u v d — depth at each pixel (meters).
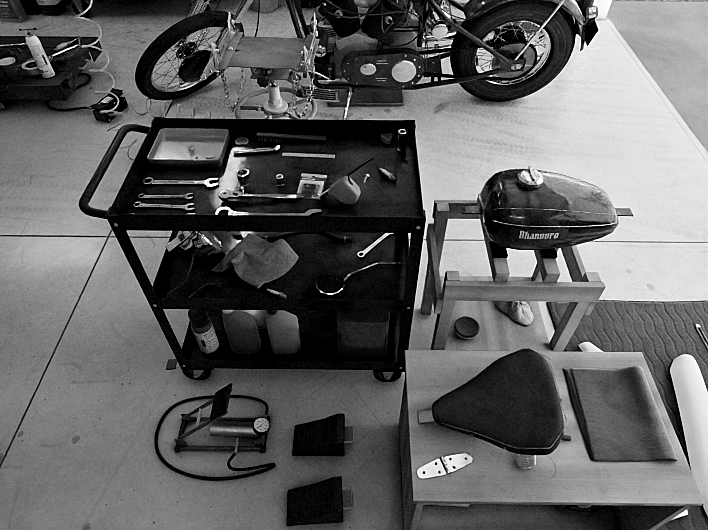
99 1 4.107
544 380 1.187
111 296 2.117
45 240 2.329
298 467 1.656
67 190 2.562
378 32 2.709
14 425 1.745
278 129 1.514
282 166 1.423
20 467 1.651
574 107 3.098
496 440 1.172
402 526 1.541
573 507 1.476
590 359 1.410
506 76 2.908
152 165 1.408
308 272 1.588
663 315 2.053
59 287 2.147
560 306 2.081
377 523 1.546
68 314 2.055
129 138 2.860
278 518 1.554
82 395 1.820
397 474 1.643
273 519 1.552
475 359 1.408
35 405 1.794
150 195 1.332
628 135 2.905
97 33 3.726
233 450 1.692
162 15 3.937
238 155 1.456
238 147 1.481
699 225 2.418
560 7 2.619
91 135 2.877
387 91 3.204
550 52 2.831
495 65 2.846
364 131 1.516
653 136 2.900
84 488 1.609
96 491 1.603
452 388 1.349
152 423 1.752
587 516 1.508
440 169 2.690
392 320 1.876
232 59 1.916
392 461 1.670
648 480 1.194
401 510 1.571
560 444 1.250
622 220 2.438
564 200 1.371
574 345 1.956
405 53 2.708
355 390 1.839
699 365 1.900
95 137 2.865
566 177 1.446
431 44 3.639
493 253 1.452
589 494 1.173
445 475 1.199
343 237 1.674
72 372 1.881
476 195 2.553
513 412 1.181
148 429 1.738
